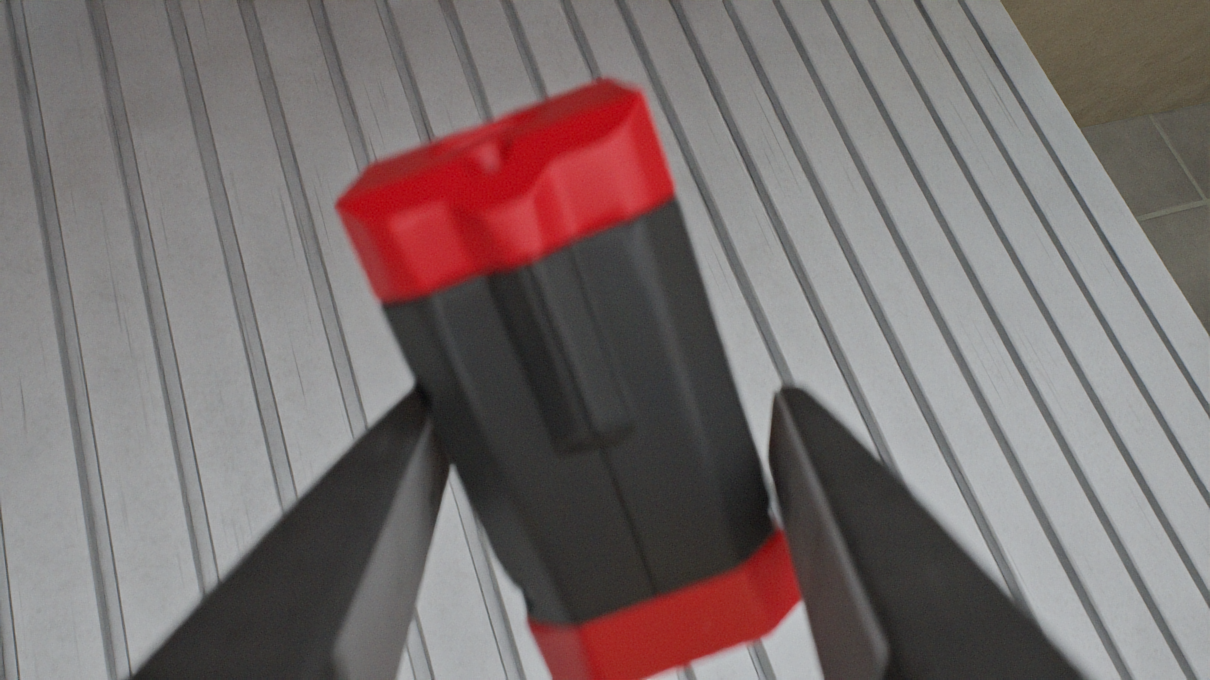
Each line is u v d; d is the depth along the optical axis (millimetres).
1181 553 631
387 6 665
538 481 118
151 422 500
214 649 87
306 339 540
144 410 502
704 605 129
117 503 479
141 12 607
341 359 553
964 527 593
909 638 89
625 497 121
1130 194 1994
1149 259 734
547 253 106
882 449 611
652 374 115
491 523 126
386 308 114
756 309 633
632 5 717
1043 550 600
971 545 589
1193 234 1988
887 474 118
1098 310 703
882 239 678
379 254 108
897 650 88
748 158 687
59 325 513
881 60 758
